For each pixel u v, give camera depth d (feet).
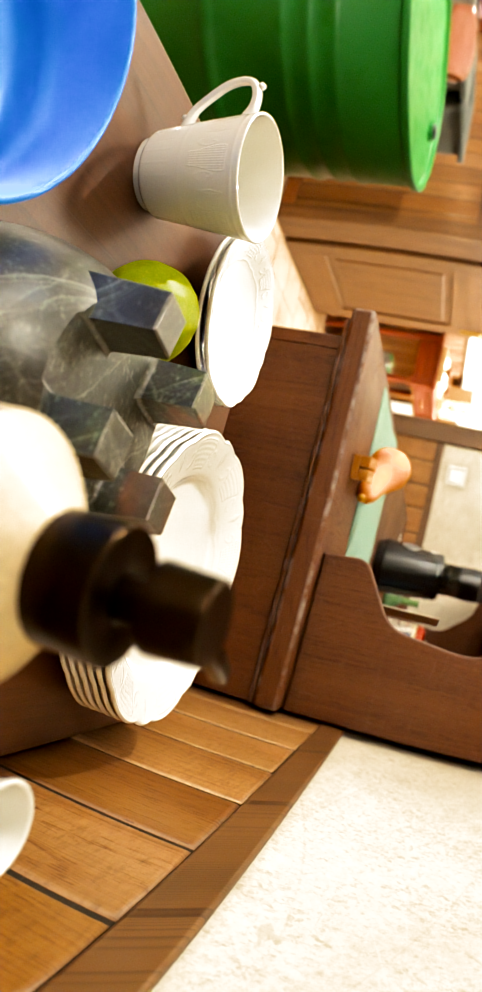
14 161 0.803
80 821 1.030
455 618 7.785
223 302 1.616
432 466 8.227
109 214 1.127
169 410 0.908
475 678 2.303
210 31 2.648
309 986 0.713
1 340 0.670
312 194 9.511
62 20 0.788
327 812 1.472
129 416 0.897
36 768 1.212
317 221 9.403
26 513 0.401
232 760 1.674
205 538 1.634
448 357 13.454
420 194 9.049
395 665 2.392
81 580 0.376
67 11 0.780
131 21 0.779
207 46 2.699
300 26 2.514
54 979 0.575
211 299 1.430
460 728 2.278
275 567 2.558
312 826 1.352
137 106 1.108
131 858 0.946
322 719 2.420
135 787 1.277
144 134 1.159
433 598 4.667
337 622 2.483
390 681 2.384
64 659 1.195
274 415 2.687
